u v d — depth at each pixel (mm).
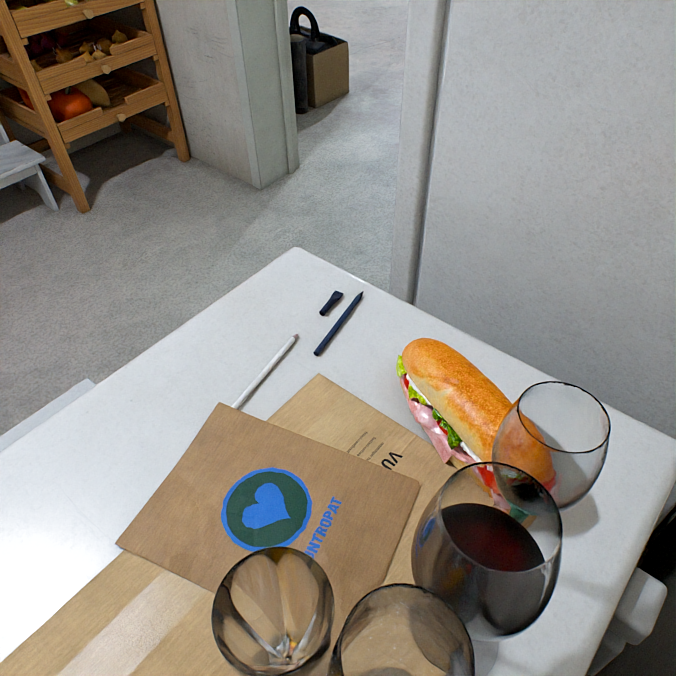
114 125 2940
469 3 662
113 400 693
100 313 2038
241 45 2142
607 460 626
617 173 664
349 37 3857
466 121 749
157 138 2913
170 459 635
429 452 630
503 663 492
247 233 2357
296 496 594
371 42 3789
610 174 670
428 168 848
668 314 725
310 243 2305
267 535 566
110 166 2740
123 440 653
